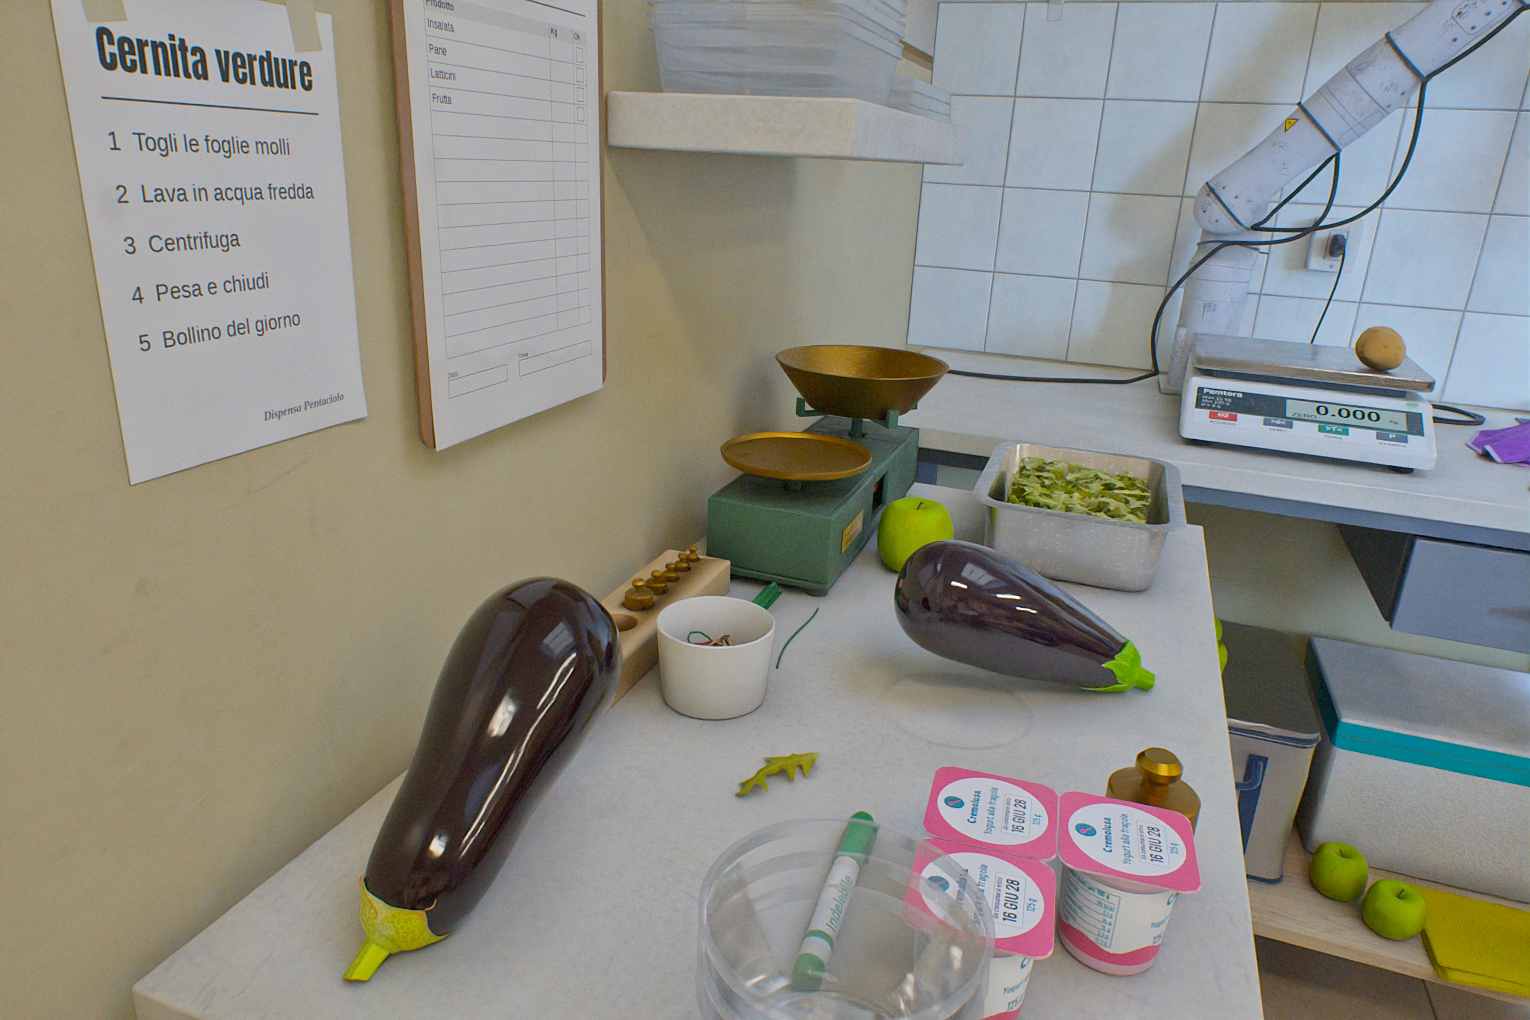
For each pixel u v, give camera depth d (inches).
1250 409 51.23
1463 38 51.22
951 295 74.26
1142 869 18.87
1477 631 47.35
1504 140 60.18
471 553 27.66
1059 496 40.50
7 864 16.68
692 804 24.29
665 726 27.53
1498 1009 60.58
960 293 73.99
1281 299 66.78
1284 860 60.55
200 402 18.72
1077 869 18.82
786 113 28.49
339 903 20.58
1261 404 51.41
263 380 20.00
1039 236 70.93
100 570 17.41
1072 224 69.95
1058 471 44.84
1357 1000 60.70
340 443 22.32
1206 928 21.11
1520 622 46.61
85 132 15.94
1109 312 70.76
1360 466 49.35
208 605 19.66
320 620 22.61
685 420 39.88
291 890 20.86
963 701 29.62
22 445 15.83
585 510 33.35
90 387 16.72
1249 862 58.38
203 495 19.15
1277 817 57.08
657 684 29.69
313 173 20.37
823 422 47.34
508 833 20.01
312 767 23.11
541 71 26.29
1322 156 56.50
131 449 17.56
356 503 23.10
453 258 24.06
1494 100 59.80
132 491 17.74
